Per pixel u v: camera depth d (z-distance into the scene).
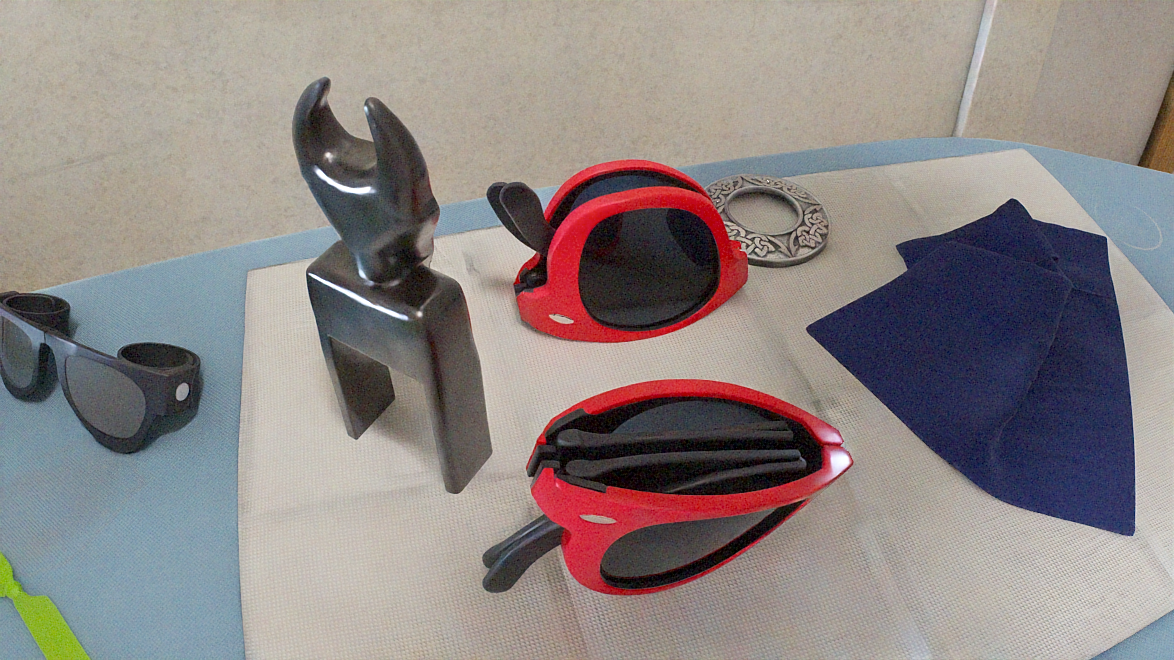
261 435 0.369
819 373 0.398
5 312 0.366
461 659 0.301
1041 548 0.328
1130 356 0.405
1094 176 0.525
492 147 0.556
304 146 0.267
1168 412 0.378
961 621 0.307
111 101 0.451
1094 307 0.429
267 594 0.314
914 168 0.517
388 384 0.375
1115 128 0.728
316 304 0.312
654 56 0.540
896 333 0.414
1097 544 0.327
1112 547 0.325
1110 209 0.500
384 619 0.311
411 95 0.513
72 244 0.507
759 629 0.309
